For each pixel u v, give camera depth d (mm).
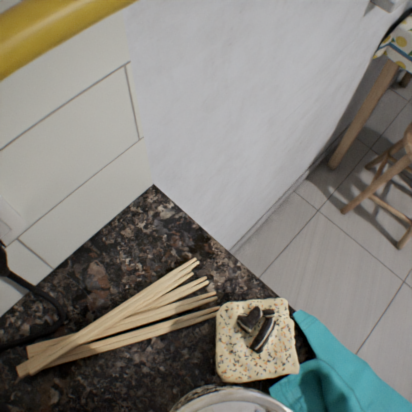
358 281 1350
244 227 1235
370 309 1302
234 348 330
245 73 462
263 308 352
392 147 1365
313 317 394
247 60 442
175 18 291
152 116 365
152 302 382
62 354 333
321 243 1413
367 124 1714
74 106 260
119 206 421
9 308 370
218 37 359
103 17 173
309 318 388
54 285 387
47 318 370
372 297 1324
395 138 1688
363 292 1331
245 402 222
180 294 388
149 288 382
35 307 374
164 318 380
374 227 1461
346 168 1584
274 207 1397
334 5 534
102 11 169
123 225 425
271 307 351
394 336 1259
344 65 834
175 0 276
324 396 338
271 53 481
